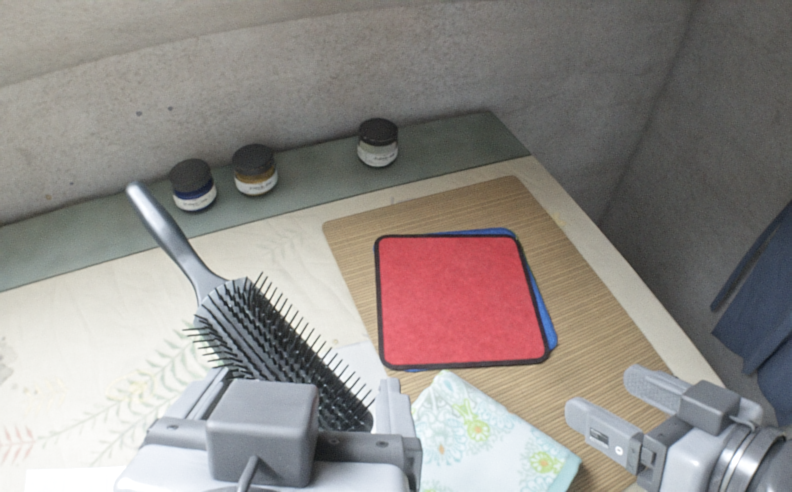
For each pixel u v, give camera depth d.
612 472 0.479
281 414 0.143
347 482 0.143
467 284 0.633
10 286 0.582
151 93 0.655
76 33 0.496
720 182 1.068
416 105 0.889
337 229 0.690
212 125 0.741
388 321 0.587
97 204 0.701
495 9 0.797
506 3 0.796
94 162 0.687
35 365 0.506
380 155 0.770
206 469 0.140
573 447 0.498
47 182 0.668
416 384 0.541
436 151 0.840
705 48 0.996
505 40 0.857
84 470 0.434
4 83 0.525
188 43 0.627
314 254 0.663
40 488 0.410
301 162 0.796
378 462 0.159
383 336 0.573
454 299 0.616
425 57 0.818
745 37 0.887
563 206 0.765
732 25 0.907
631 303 0.643
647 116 1.223
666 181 1.235
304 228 0.693
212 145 0.768
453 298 0.617
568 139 1.153
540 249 0.692
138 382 0.513
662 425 0.308
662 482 0.293
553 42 0.905
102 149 0.679
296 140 0.835
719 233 1.108
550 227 0.724
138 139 0.697
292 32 0.686
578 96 1.052
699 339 1.243
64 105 0.600
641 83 1.109
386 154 0.773
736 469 0.254
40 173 0.651
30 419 0.460
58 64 0.546
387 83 0.827
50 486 0.414
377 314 0.593
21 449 0.435
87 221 0.676
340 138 0.873
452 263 0.655
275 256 0.655
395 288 0.621
